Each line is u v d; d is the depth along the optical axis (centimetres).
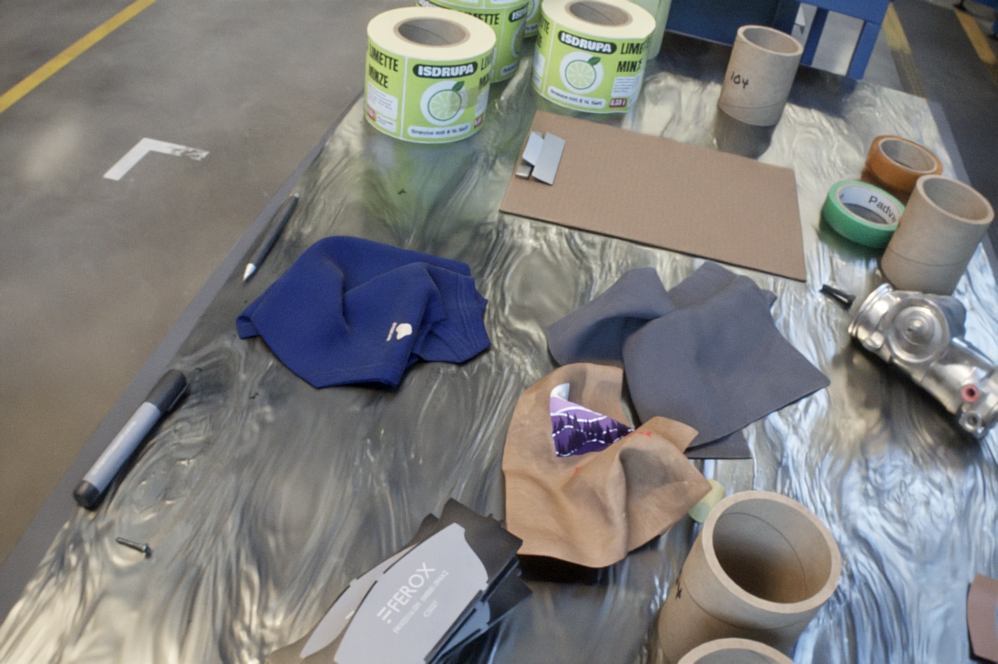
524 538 59.3
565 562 61.4
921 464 72.7
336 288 75.0
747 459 70.7
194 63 283.0
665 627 56.8
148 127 250.7
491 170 96.8
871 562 64.4
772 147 110.2
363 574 53.1
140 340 187.6
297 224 85.4
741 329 80.1
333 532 60.6
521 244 87.6
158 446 63.6
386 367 70.5
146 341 187.6
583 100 108.9
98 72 272.5
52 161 232.7
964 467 73.0
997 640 59.9
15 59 274.6
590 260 87.2
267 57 291.2
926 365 74.8
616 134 106.0
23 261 201.0
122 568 55.8
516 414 68.7
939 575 64.1
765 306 83.2
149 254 208.9
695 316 76.0
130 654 51.4
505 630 56.8
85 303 193.5
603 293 77.2
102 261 204.8
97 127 247.9
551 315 80.4
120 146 241.8
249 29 306.3
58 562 55.2
